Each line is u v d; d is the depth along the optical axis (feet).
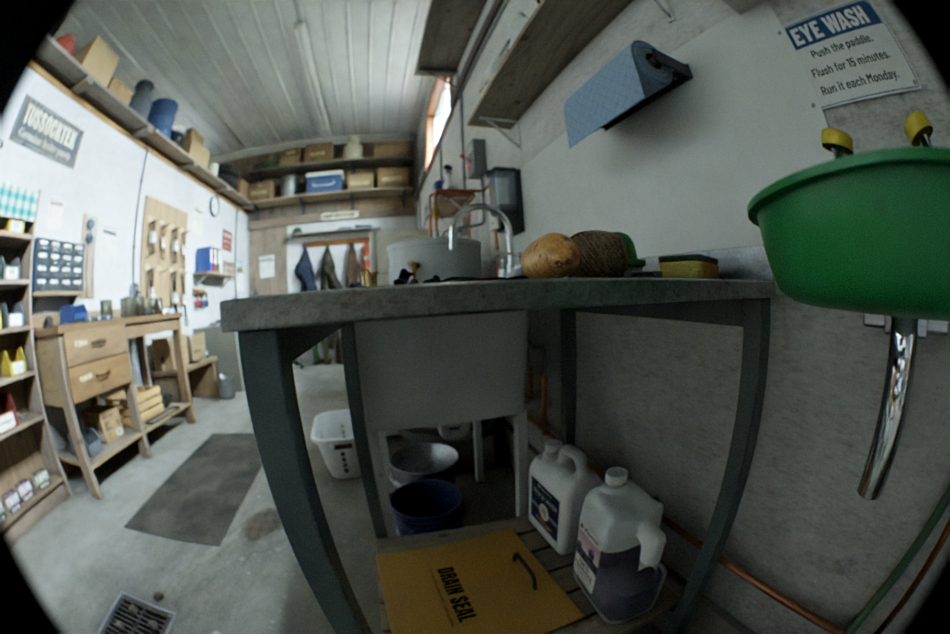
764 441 1.355
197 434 5.908
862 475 0.387
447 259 4.965
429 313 0.729
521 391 3.026
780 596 0.834
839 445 0.863
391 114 14.350
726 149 1.428
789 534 1.030
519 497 3.132
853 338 0.840
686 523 1.877
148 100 4.303
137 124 4.172
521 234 4.552
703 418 1.847
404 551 2.313
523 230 4.421
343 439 4.746
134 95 3.765
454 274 5.026
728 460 1.260
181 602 1.512
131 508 2.545
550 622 1.516
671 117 1.774
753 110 1.149
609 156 2.536
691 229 1.846
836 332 0.940
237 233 13.489
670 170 1.920
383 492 2.773
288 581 2.460
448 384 2.819
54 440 2.029
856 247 0.269
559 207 3.488
